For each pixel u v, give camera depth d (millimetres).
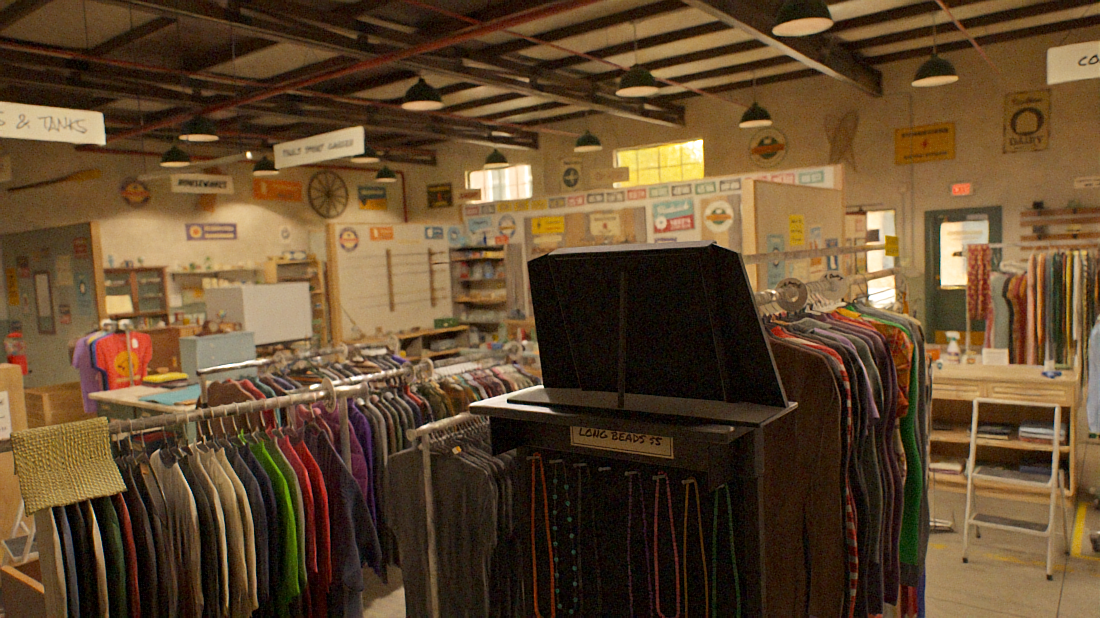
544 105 14424
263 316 11304
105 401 6140
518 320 11001
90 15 8243
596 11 9033
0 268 12429
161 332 14059
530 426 1380
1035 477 4194
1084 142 11018
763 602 1157
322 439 1826
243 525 1582
